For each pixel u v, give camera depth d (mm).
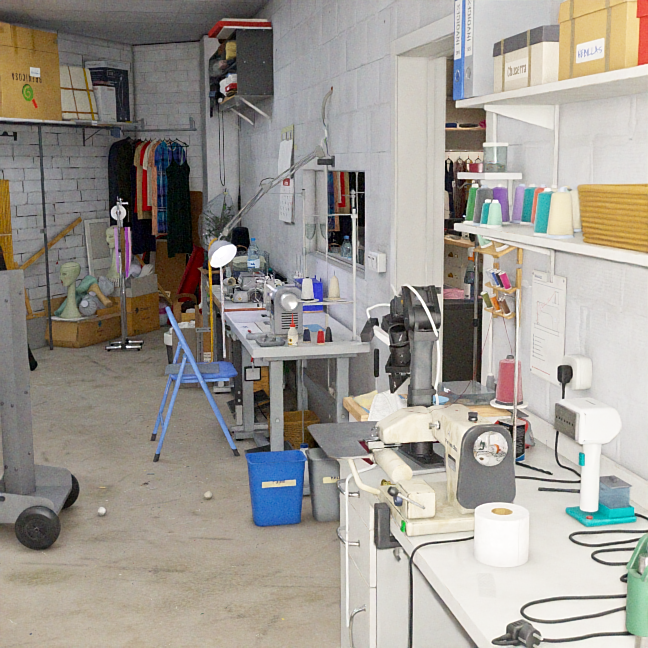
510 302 3031
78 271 8699
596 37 1966
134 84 10007
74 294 8737
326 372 5809
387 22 4238
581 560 1970
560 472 2530
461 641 2669
